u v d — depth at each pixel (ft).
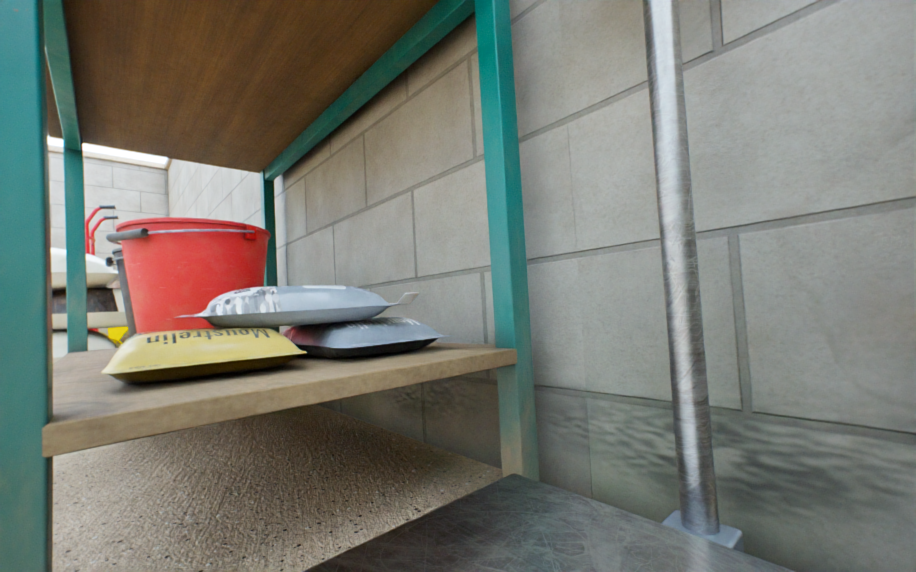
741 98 1.446
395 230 3.134
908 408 1.164
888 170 1.186
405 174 3.024
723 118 1.487
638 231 1.728
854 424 1.244
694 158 1.561
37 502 0.872
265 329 1.687
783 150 1.360
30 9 0.919
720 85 1.494
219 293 2.531
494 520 1.276
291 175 4.794
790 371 1.353
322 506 1.998
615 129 1.798
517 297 1.950
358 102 3.150
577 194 1.947
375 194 3.352
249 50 2.667
